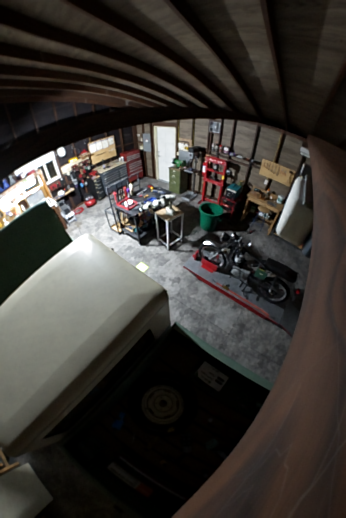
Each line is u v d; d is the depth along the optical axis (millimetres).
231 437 1154
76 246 1387
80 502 698
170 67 1402
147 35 680
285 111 1667
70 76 1336
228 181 4482
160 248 3774
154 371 1653
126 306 1052
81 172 4379
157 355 1638
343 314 69
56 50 677
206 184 4988
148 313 1050
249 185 4150
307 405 52
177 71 1513
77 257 1302
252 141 3259
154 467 929
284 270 2133
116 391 1155
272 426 62
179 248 3779
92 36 610
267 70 937
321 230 177
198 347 1467
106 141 4399
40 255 1694
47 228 1749
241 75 1253
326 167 242
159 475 821
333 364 55
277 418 65
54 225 1812
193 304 2950
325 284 112
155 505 551
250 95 1730
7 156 464
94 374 800
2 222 2928
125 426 1237
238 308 2892
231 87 1723
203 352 1488
